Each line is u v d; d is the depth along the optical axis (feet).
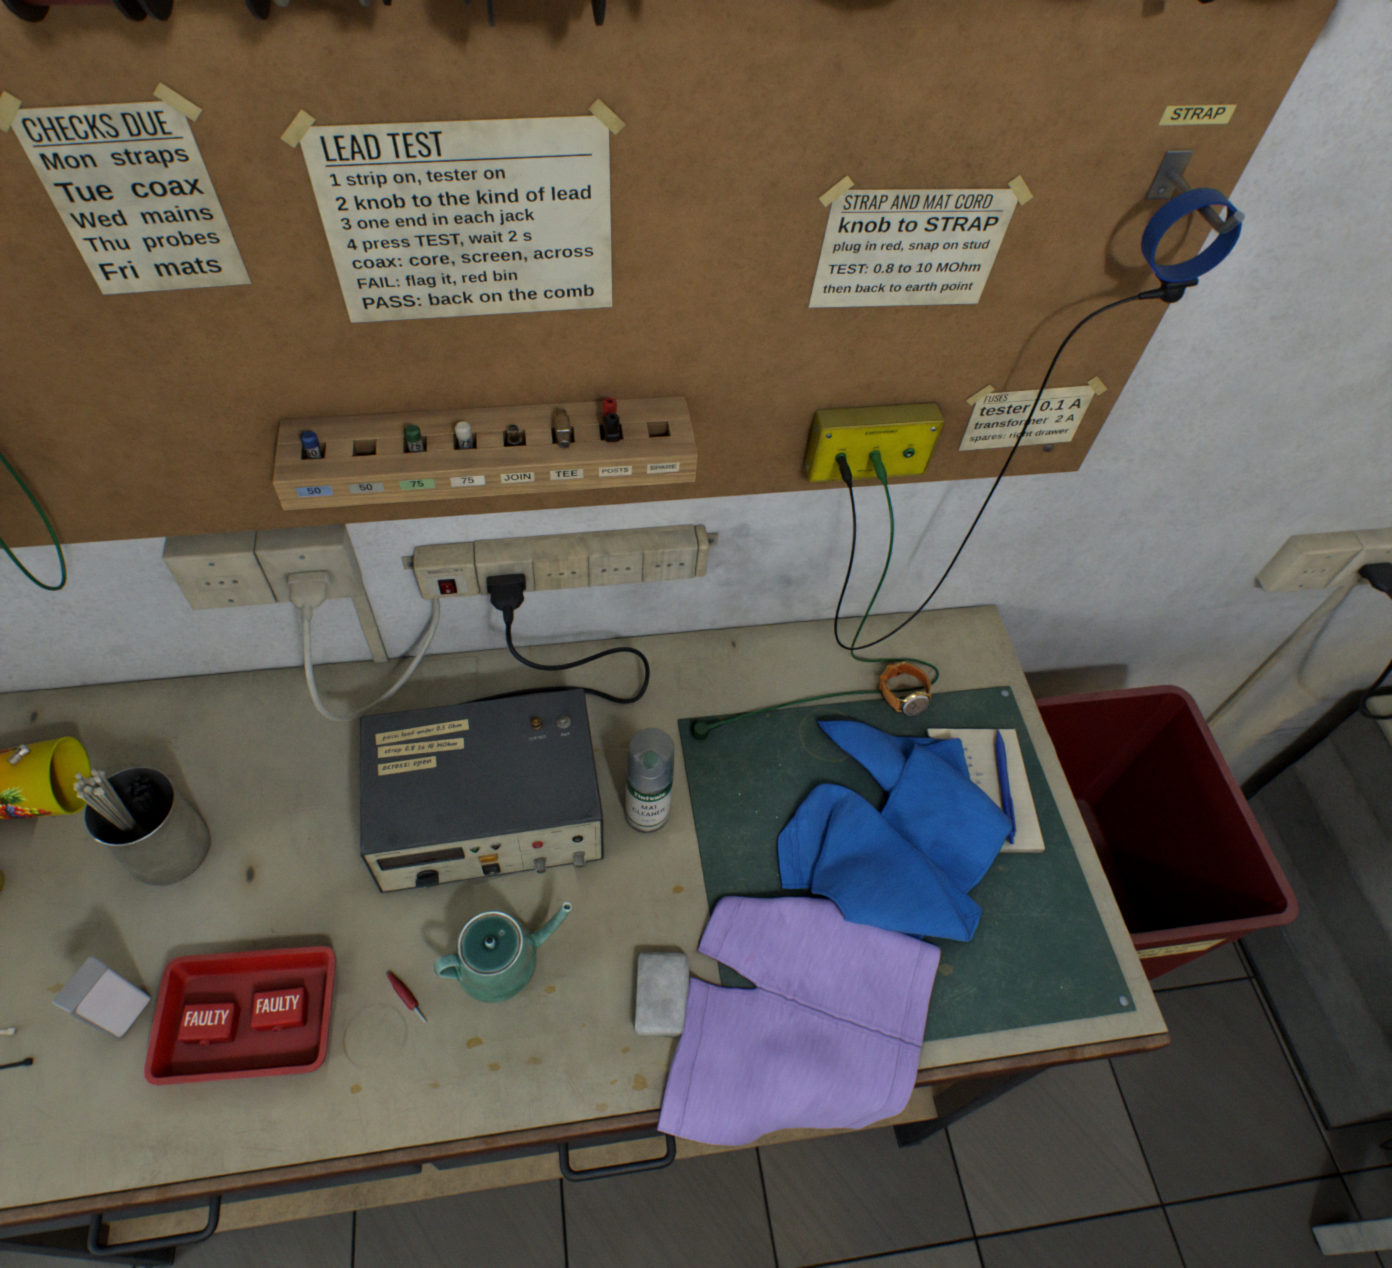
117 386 2.586
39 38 1.908
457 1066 3.031
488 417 2.800
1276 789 5.977
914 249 2.593
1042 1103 5.809
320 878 3.343
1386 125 2.566
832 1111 3.067
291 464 2.656
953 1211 5.465
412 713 3.317
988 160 2.417
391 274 2.431
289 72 2.023
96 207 2.189
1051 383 3.079
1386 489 3.920
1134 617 4.459
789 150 2.320
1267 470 3.705
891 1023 3.151
